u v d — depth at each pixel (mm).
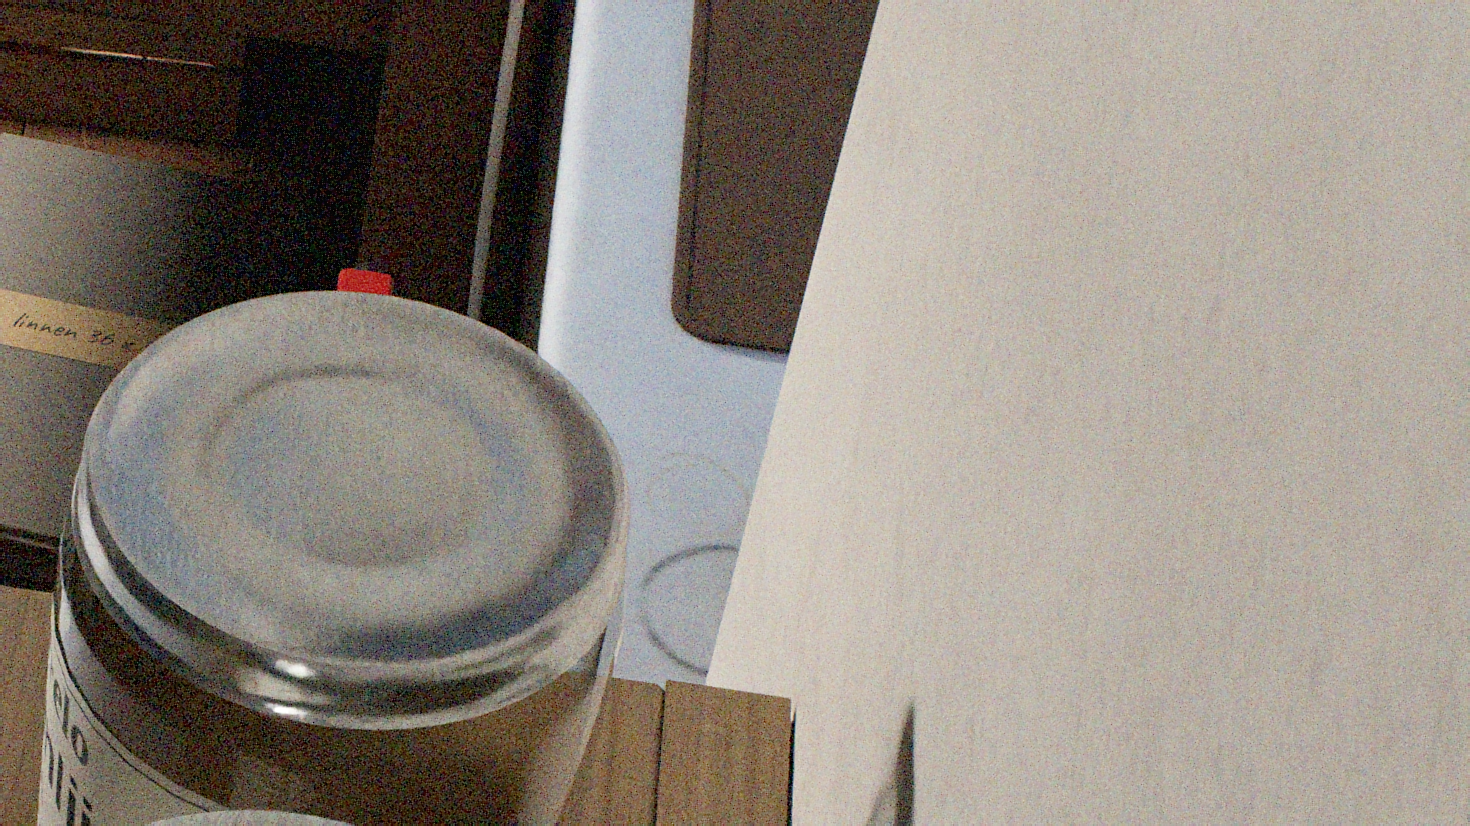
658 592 1228
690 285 1326
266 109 2674
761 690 763
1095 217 472
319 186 2623
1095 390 455
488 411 591
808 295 787
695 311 1317
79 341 2438
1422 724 297
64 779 605
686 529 1248
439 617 561
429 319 603
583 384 1291
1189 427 399
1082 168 486
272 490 576
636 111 1391
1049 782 446
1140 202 444
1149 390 423
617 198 1357
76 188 2539
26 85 2621
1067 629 450
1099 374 454
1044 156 517
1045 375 491
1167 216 427
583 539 574
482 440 586
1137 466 423
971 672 513
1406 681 304
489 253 1911
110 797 591
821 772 652
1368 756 311
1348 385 336
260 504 573
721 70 1407
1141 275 437
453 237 1907
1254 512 364
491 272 1920
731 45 1418
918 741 550
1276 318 367
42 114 2638
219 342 597
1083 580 444
